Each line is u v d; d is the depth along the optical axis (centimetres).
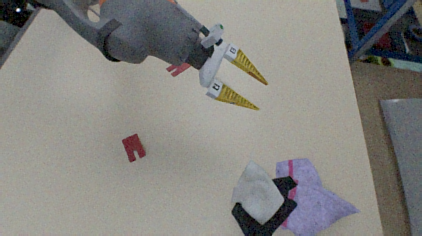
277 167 59.2
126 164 59.4
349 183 59.0
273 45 80.1
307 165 58.2
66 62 73.9
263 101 69.4
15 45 77.1
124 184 57.1
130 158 59.9
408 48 111.3
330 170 60.4
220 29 35.6
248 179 58.3
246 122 66.0
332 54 79.2
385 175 81.8
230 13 86.9
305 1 91.8
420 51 110.8
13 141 61.2
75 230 52.1
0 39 173.0
